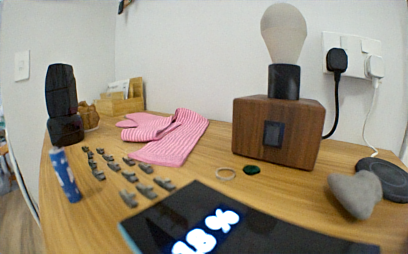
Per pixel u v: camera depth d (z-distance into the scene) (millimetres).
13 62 211
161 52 418
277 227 71
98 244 61
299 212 90
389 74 129
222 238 68
